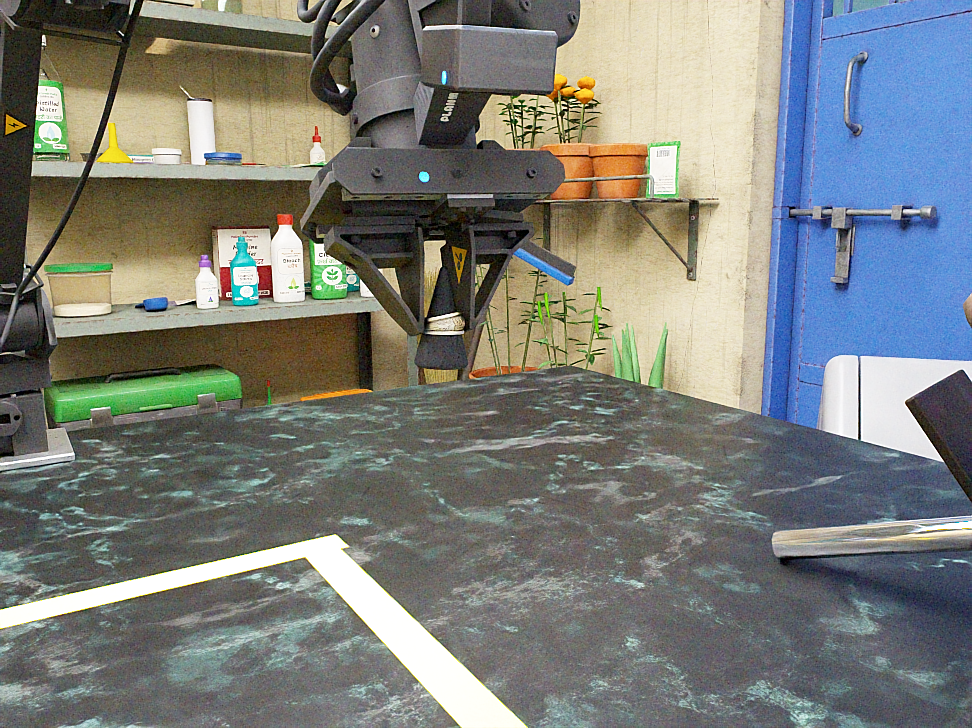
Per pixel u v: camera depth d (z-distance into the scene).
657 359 1.647
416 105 0.375
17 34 0.727
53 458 0.901
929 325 1.468
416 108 0.375
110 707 0.458
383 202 0.375
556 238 2.106
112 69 1.911
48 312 0.890
